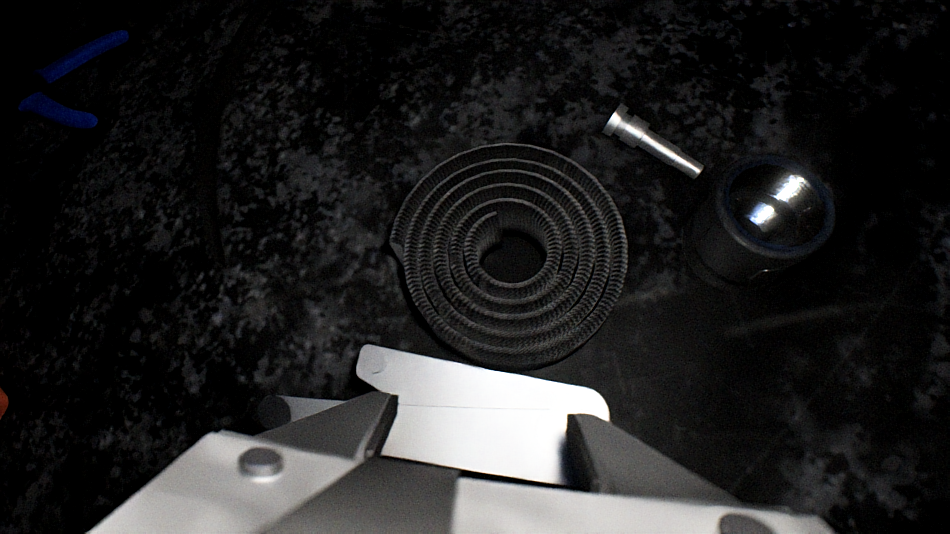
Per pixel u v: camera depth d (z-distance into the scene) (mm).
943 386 151
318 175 287
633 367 194
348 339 241
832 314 174
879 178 188
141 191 325
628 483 81
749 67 230
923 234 173
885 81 203
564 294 183
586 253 185
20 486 260
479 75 281
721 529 51
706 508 56
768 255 157
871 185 188
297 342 248
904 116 194
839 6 226
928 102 192
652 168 226
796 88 217
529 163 210
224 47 360
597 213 192
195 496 61
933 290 164
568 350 179
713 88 232
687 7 256
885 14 215
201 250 290
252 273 273
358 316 244
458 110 276
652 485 80
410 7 320
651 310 201
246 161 308
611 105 247
